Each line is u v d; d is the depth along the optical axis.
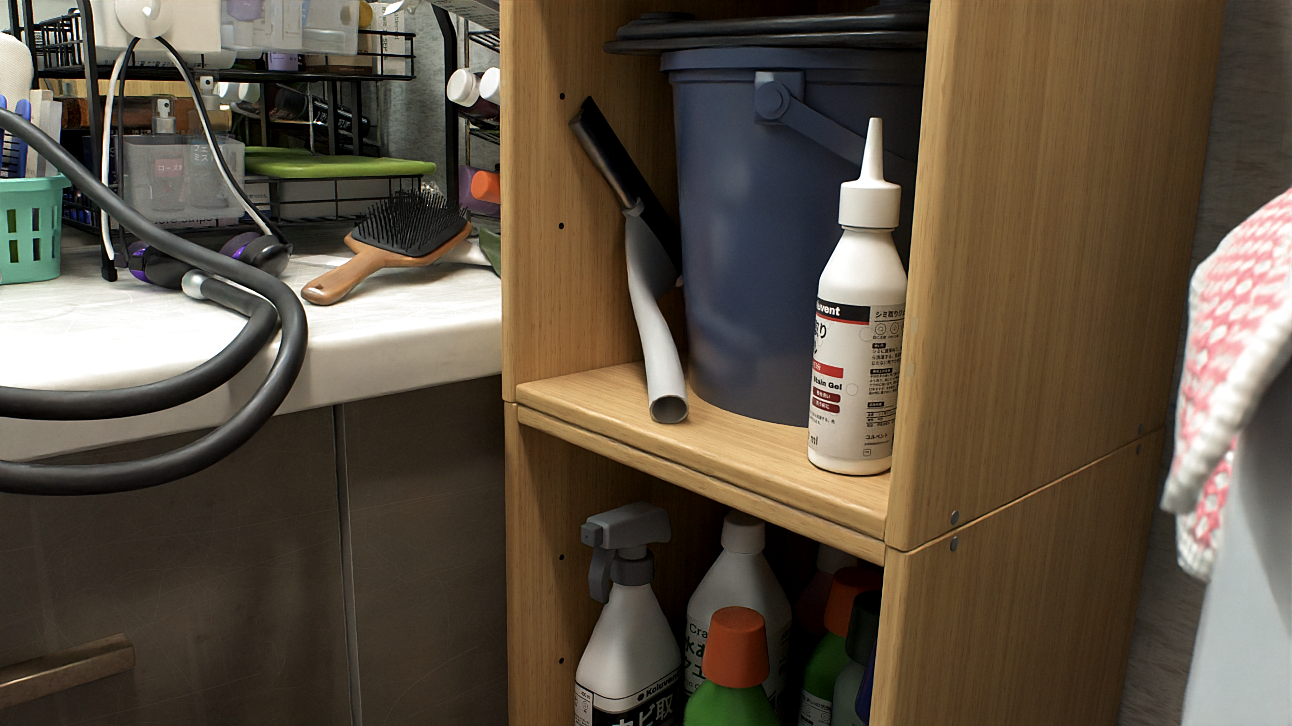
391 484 0.760
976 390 0.526
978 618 0.581
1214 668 0.125
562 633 0.830
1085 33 0.533
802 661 0.899
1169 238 0.672
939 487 0.520
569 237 0.755
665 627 0.823
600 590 0.773
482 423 0.806
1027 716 0.665
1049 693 0.684
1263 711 0.115
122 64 0.917
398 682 0.800
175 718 0.688
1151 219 0.644
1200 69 0.654
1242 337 0.115
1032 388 0.571
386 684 0.792
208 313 0.746
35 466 0.522
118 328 0.690
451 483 0.797
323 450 0.726
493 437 0.817
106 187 0.817
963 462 0.532
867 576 0.796
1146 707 0.785
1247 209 0.680
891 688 0.531
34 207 0.839
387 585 0.775
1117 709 0.795
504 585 0.855
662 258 0.793
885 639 0.528
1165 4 0.597
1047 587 0.642
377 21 1.068
